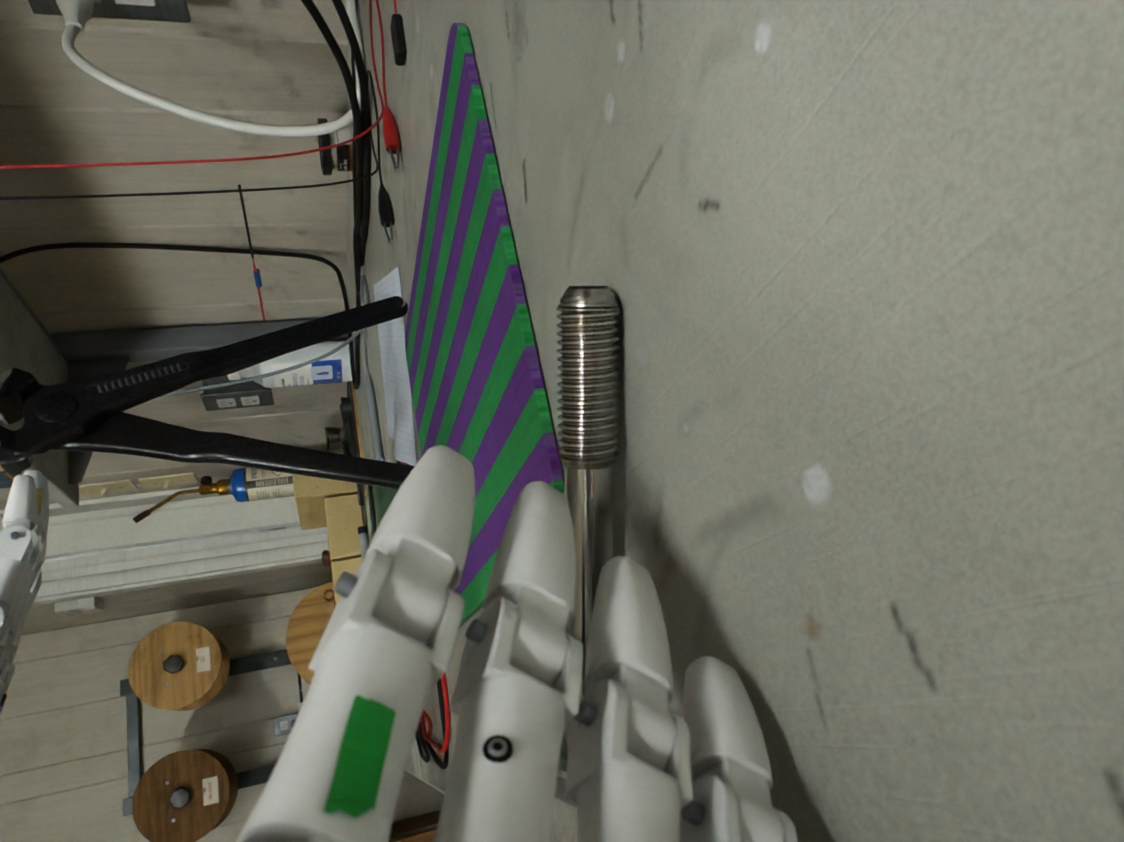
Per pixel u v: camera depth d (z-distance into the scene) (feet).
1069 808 0.271
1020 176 0.264
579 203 0.666
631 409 0.605
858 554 0.365
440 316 1.309
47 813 9.593
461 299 1.125
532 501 0.456
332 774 0.257
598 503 0.608
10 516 1.124
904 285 0.319
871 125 0.328
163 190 2.995
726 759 0.394
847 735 0.387
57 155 2.722
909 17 0.302
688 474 0.523
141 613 10.516
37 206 2.934
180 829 8.546
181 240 3.300
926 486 0.319
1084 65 0.239
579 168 0.657
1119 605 0.246
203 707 10.440
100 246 3.196
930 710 0.331
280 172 3.037
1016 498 0.279
